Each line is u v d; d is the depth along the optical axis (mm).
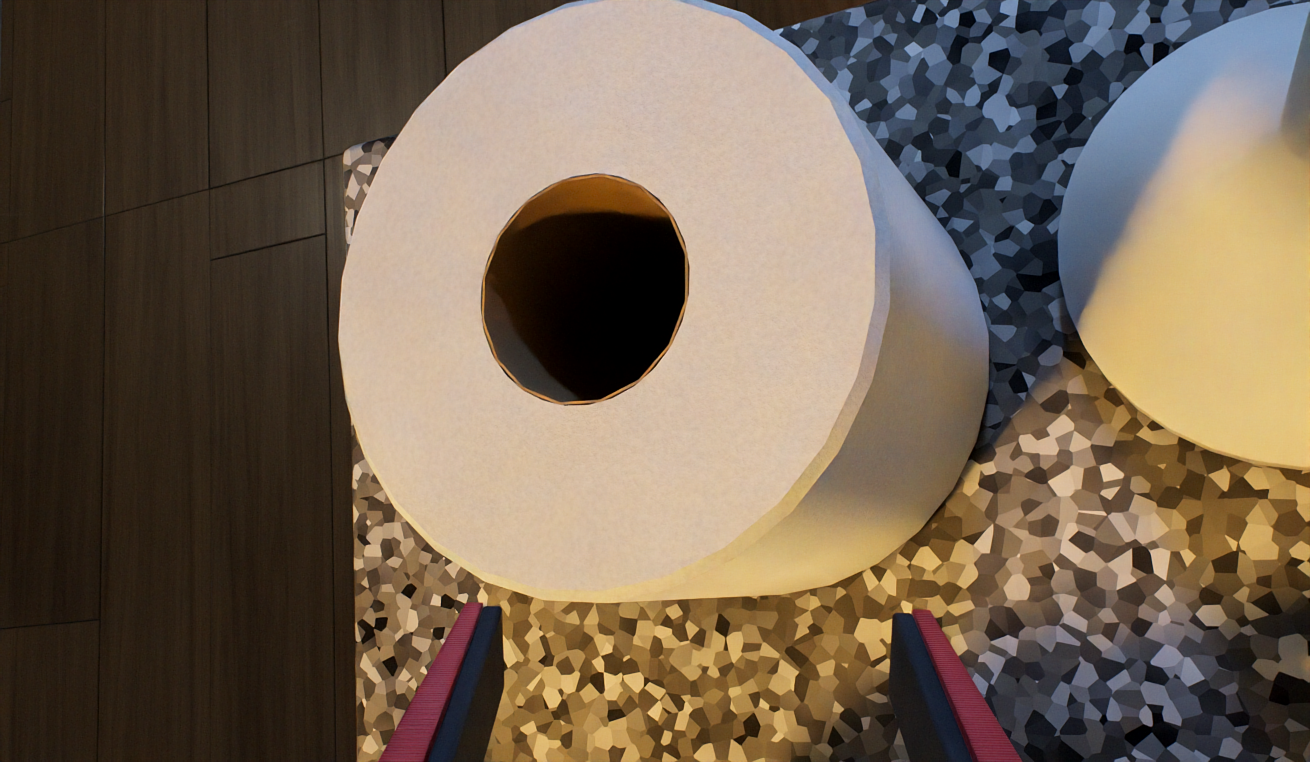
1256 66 212
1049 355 270
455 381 220
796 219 196
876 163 195
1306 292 205
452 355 221
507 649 319
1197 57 248
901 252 197
